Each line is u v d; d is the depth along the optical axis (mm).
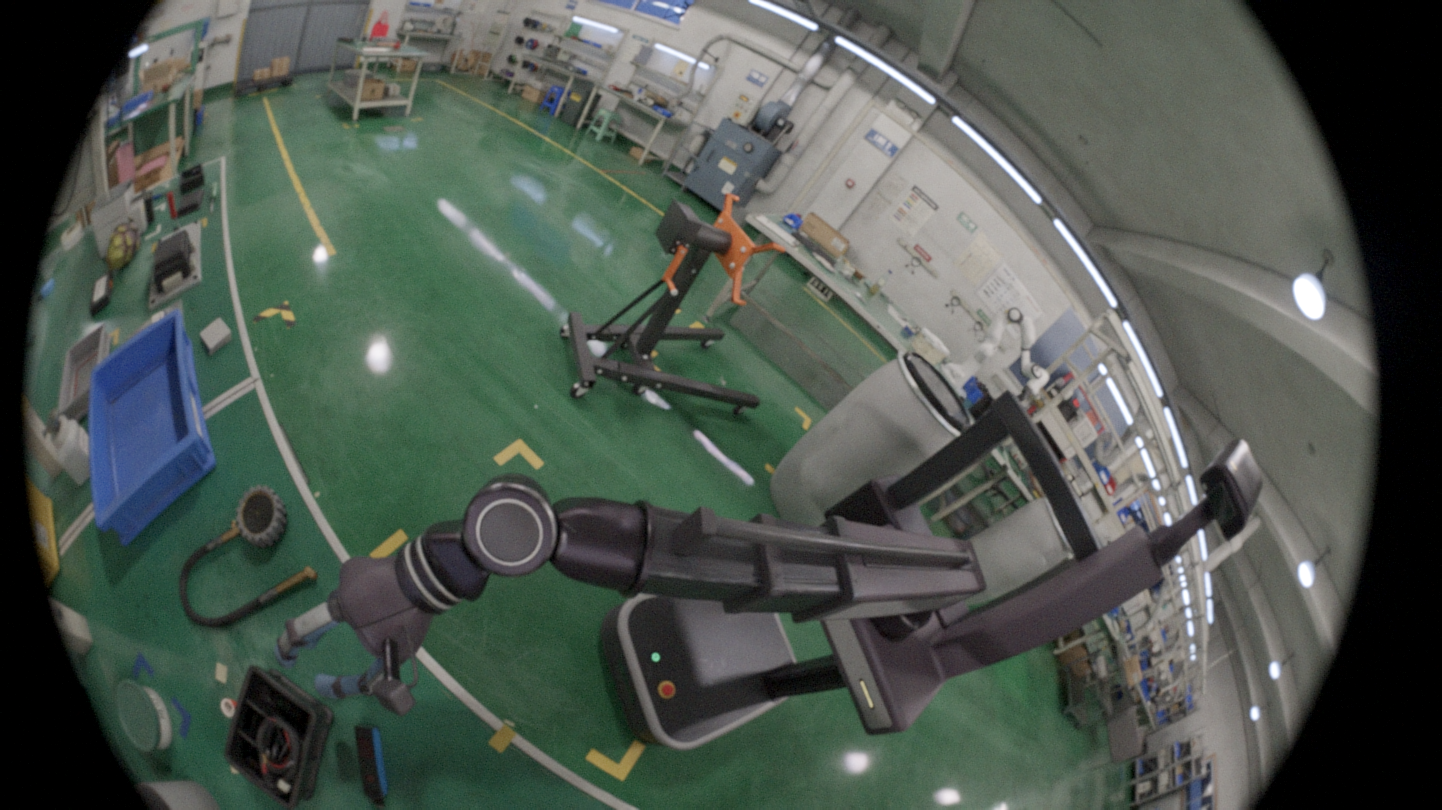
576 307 2059
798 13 2531
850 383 3355
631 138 5020
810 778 1014
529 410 1498
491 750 264
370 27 2603
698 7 3579
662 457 1717
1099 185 2057
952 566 444
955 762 1263
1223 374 1400
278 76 1670
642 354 1847
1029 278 3609
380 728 211
